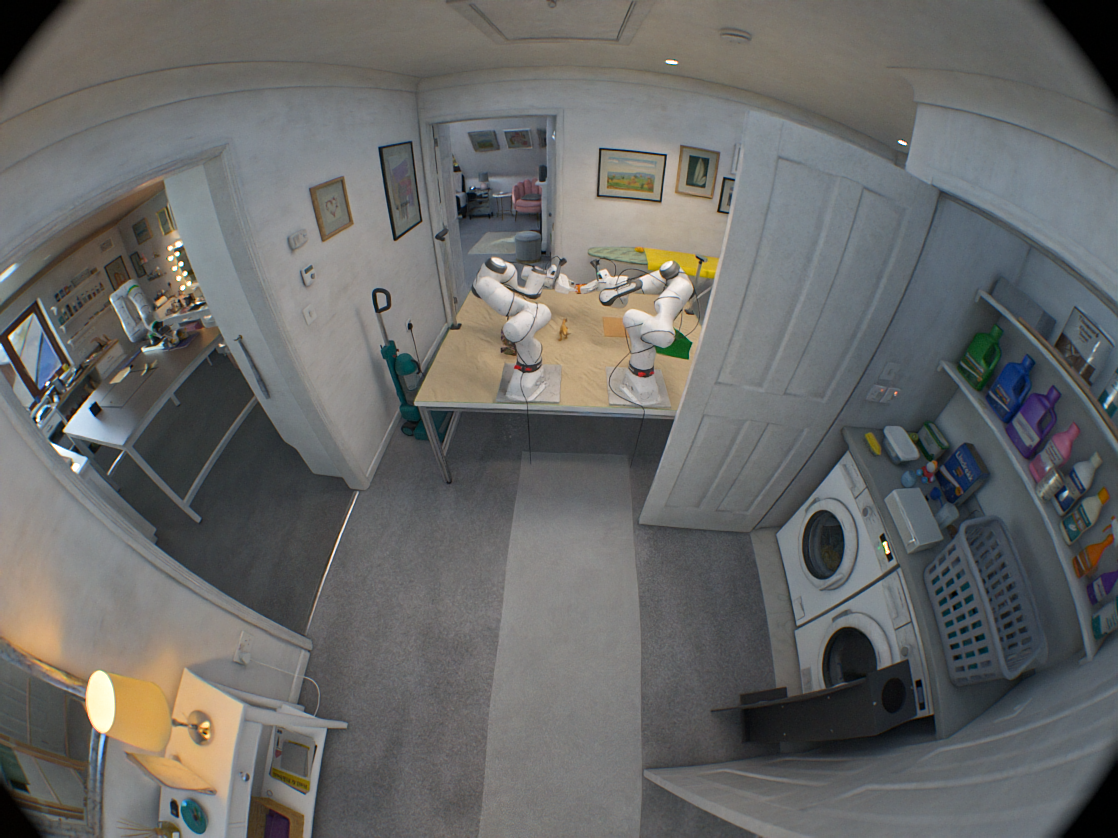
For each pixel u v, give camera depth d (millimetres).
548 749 1216
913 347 998
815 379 1166
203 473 1951
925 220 628
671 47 1071
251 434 2524
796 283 935
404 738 1208
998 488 803
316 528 1973
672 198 2514
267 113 828
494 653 1545
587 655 1538
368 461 2229
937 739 423
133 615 540
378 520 2043
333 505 2098
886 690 686
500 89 1944
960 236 631
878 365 1092
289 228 1229
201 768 440
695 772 968
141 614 574
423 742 1206
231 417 2674
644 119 2059
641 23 784
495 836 894
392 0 494
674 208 2575
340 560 1840
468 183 6490
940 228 647
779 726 991
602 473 2304
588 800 1034
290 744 933
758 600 1683
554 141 2347
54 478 342
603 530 2023
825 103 1269
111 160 307
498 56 1423
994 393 770
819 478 1626
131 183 414
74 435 1292
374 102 1506
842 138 1776
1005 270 620
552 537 1994
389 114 1710
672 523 1997
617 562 1885
